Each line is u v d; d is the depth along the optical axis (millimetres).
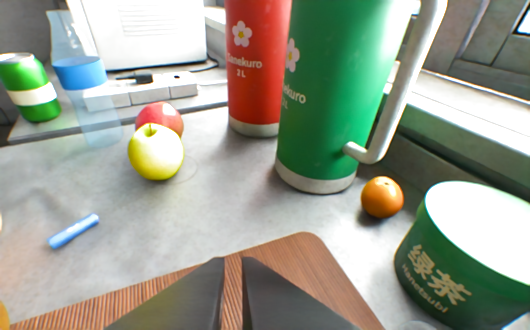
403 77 210
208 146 443
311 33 246
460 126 280
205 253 275
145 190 350
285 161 352
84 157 405
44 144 430
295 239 289
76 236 285
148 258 267
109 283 244
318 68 257
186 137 464
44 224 297
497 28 356
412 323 214
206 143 450
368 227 311
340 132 291
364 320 222
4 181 354
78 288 239
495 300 186
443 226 201
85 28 642
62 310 220
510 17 342
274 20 353
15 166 381
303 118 297
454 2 383
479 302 194
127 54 716
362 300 236
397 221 320
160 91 575
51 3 1866
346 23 226
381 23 225
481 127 277
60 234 272
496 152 257
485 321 202
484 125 281
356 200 348
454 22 389
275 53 381
